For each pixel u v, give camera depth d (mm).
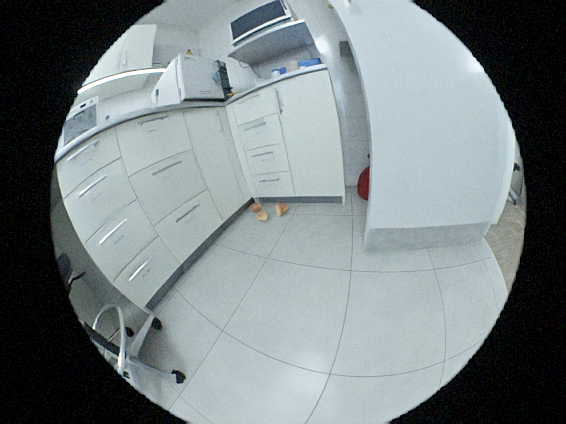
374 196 414
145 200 415
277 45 592
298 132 751
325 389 138
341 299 402
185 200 623
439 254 368
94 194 169
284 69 623
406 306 282
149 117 357
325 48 603
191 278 589
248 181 1084
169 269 501
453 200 280
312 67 493
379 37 132
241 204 1049
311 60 540
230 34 441
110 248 230
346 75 698
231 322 380
